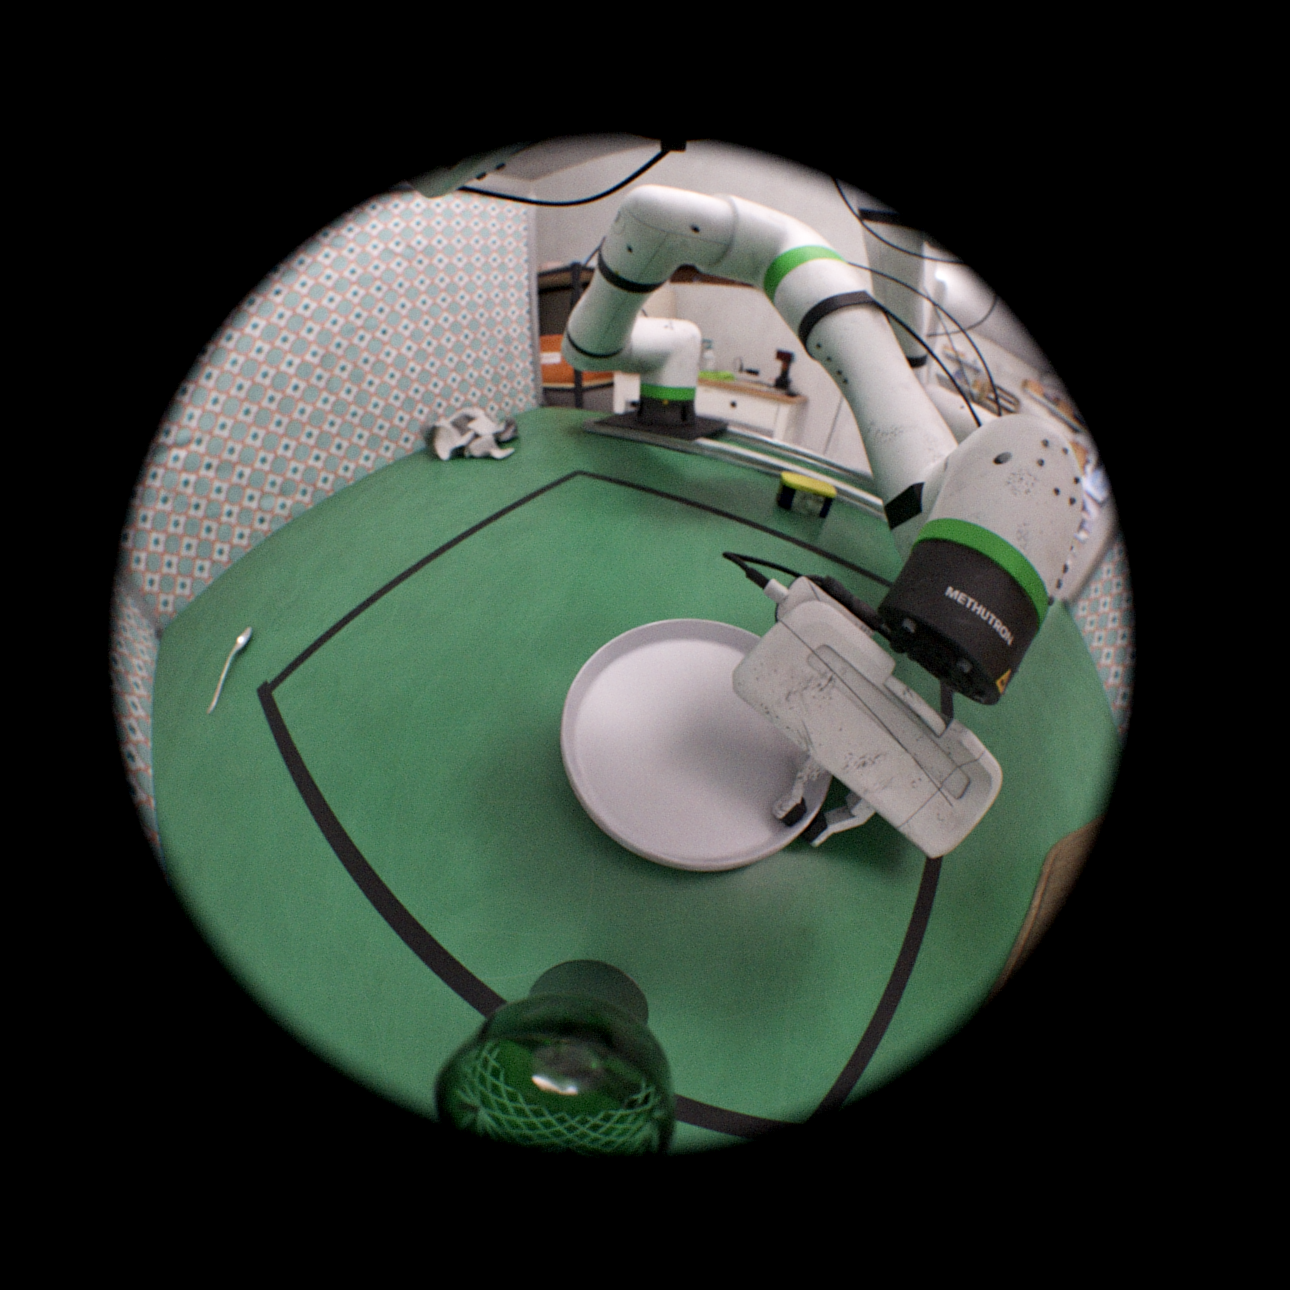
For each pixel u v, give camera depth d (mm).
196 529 357
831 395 1180
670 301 1125
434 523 483
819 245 194
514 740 258
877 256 228
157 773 166
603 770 234
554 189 887
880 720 168
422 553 428
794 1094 80
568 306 1506
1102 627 292
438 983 136
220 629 334
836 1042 103
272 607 363
